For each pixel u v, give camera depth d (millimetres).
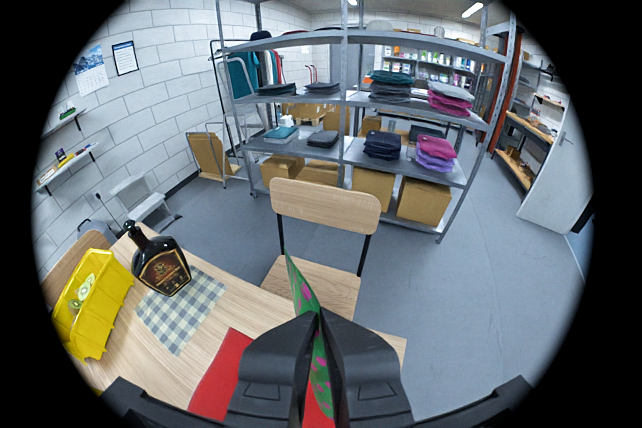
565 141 898
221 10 1756
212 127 2423
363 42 1065
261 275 1298
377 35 771
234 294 435
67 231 988
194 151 2183
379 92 1097
